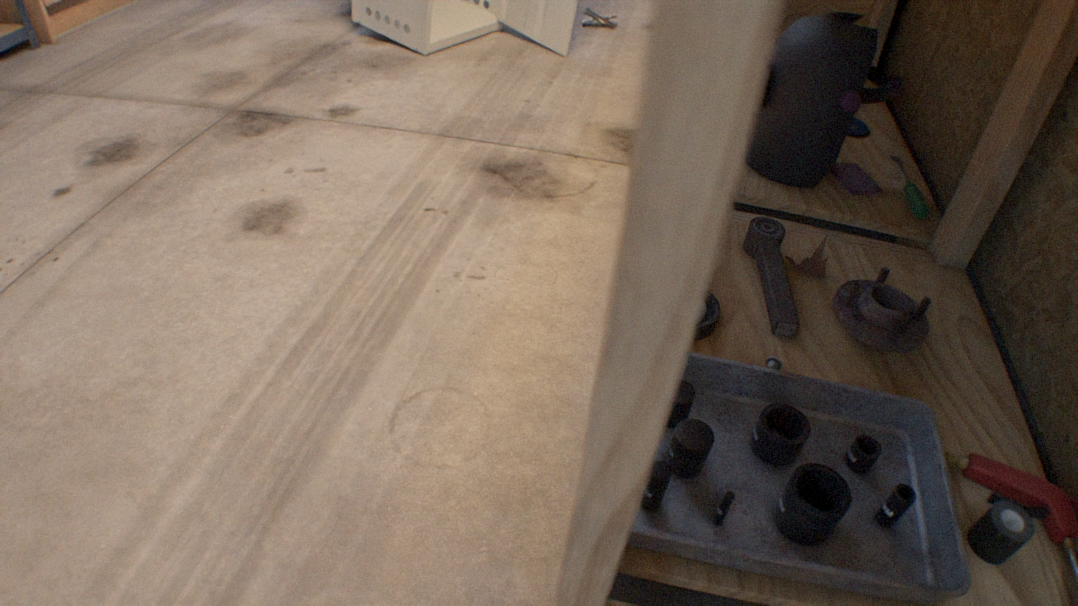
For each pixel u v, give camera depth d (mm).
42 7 2126
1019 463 666
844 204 1088
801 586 562
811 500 626
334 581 723
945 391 753
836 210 1070
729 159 204
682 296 247
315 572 730
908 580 558
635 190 222
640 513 618
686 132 203
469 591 724
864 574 519
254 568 728
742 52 181
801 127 1032
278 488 815
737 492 637
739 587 563
